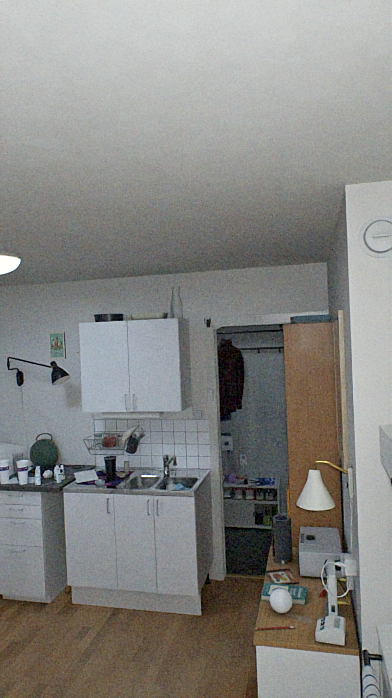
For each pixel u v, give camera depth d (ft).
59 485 12.076
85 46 2.962
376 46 3.084
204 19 2.756
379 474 5.938
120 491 11.680
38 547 12.120
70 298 14.032
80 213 6.761
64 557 13.085
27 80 3.315
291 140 4.525
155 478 12.789
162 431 13.442
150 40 2.929
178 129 4.189
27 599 12.461
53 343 14.122
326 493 6.580
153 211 6.815
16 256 9.349
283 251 10.489
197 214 7.078
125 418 13.712
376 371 5.923
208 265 12.058
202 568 11.810
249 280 12.835
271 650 6.395
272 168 5.262
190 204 6.537
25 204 6.221
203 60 3.164
